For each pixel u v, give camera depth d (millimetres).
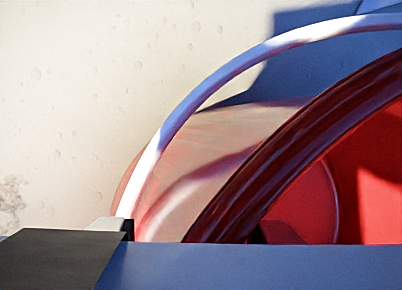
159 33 260
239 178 102
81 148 256
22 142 248
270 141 103
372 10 292
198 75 268
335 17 286
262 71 278
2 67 241
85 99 254
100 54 253
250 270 67
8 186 248
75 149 256
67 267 54
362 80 105
